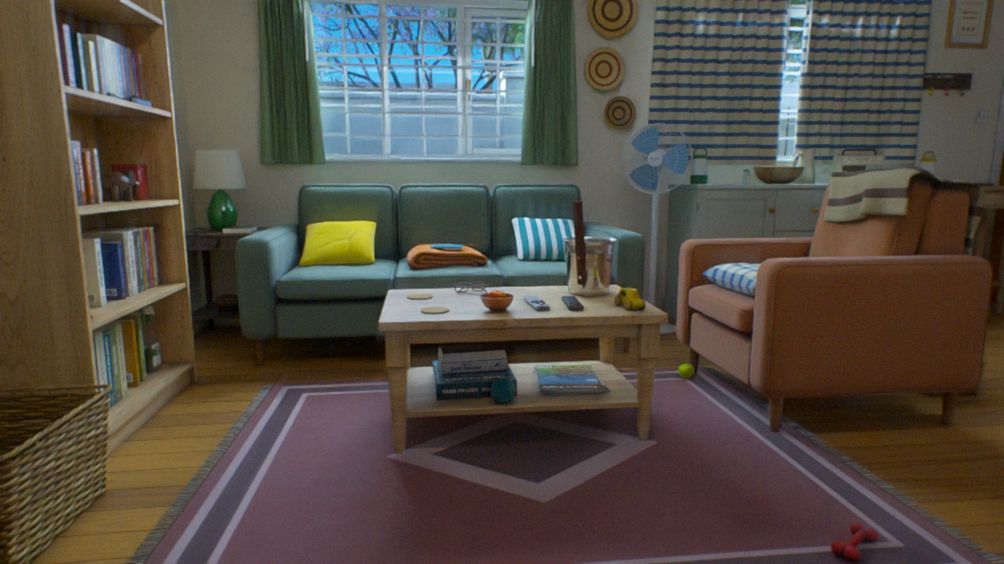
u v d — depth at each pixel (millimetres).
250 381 2713
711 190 3519
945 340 2127
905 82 3902
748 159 3893
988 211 4131
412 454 1986
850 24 3801
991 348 3248
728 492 1752
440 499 1711
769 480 1822
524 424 2224
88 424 1647
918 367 2129
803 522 1604
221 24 3465
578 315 1970
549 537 1532
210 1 3440
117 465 1935
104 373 2132
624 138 3844
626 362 2986
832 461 1946
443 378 2131
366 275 2886
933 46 3995
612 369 2414
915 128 3982
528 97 3638
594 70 3734
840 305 2057
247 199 3627
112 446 2038
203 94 3510
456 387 2085
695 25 3712
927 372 2137
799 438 2114
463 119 3754
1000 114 4110
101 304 2141
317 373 2820
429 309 2030
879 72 3886
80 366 1885
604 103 3794
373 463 1925
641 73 3793
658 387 2615
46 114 1765
